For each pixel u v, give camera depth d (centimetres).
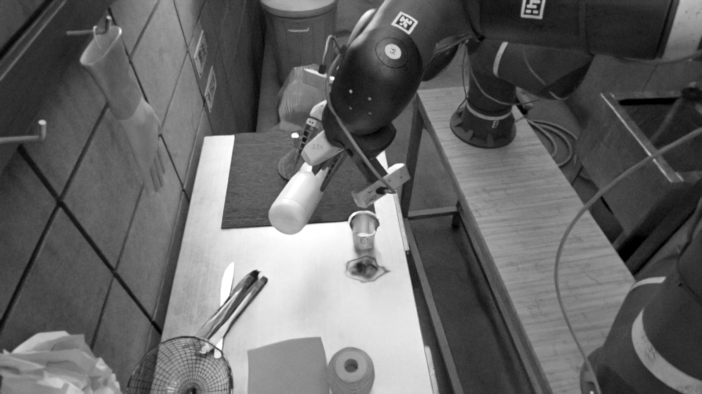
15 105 51.6
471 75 119.5
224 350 88.5
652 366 42.8
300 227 81.5
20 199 53.8
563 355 87.2
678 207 140.8
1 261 49.9
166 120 108.1
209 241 106.9
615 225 185.9
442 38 53.7
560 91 97.4
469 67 114.1
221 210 113.6
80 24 67.2
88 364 52.4
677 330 38.6
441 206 220.9
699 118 168.9
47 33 58.6
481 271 182.2
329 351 88.6
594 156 183.0
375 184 61.6
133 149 74.5
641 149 154.6
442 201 223.2
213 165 125.0
